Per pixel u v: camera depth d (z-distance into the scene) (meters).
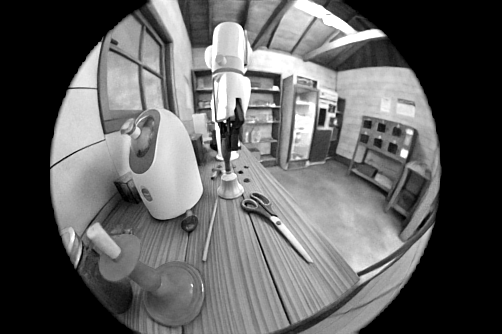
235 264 0.161
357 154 2.264
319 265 0.146
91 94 0.149
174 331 0.062
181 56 0.976
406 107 0.917
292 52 1.827
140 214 0.246
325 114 2.110
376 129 1.372
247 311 0.100
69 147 0.108
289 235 0.198
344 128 2.495
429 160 0.646
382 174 1.597
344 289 0.101
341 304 0.388
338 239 0.961
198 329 0.073
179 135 0.221
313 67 2.072
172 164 0.208
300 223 0.229
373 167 1.779
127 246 0.068
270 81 2.081
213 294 0.119
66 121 0.085
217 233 0.215
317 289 0.114
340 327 0.139
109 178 0.255
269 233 0.213
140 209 0.262
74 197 0.120
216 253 0.178
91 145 0.191
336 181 1.966
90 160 0.183
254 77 1.988
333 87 2.383
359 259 0.713
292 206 0.277
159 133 0.190
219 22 1.143
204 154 0.685
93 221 0.167
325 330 0.180
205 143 0.963
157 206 0.212
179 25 0.696
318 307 0.091
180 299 0.096
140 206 0.272
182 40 0.910
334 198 1.543
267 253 0.177
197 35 1.314
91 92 0.146
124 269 0.051
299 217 0.244
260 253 0.177
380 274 0.344
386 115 1.396
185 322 0.075
